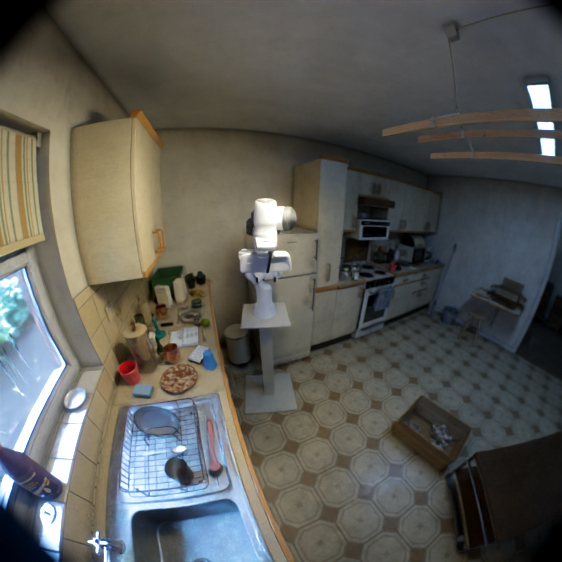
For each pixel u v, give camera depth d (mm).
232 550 292
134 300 1247
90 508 191
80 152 483
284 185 2137
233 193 1938
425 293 3179
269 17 402
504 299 1953
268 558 232
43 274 446
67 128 396
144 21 280
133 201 674
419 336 2670
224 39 501
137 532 213
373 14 347
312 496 904
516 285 1928
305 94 1052
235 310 2381
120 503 266
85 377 566
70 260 541
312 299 2016
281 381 1944
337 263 2068
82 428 372
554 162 279
